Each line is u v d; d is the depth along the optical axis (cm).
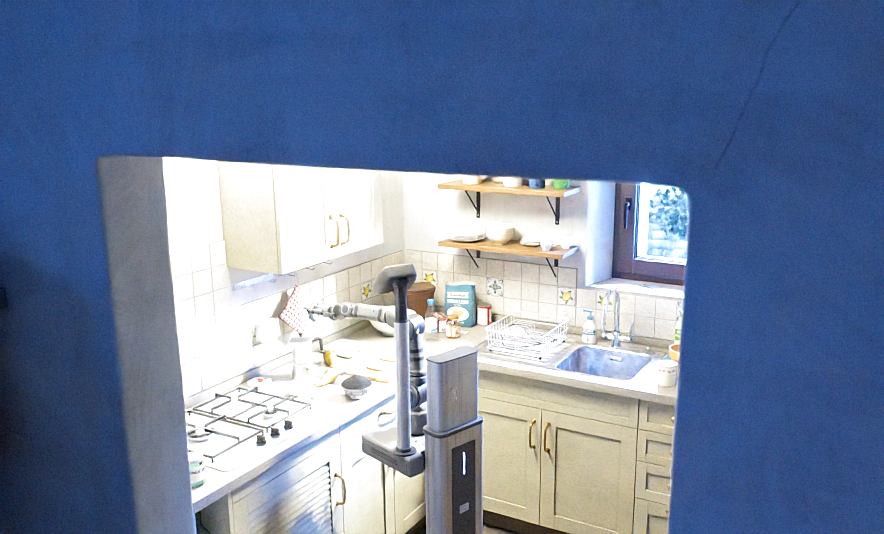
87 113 139.5
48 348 159.6
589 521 378.5
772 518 96.3
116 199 145.8
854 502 91.5
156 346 157.0
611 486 369.1
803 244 88.6
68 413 160.7
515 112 101.6
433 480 303.7
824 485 92.7
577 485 377.6
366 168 114.5
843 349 88.8
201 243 332.4
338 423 323.8
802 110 85.6
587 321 407.4
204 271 334.2
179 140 130.3
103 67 134.8
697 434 98.6
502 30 99.8
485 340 414.0
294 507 311.4
